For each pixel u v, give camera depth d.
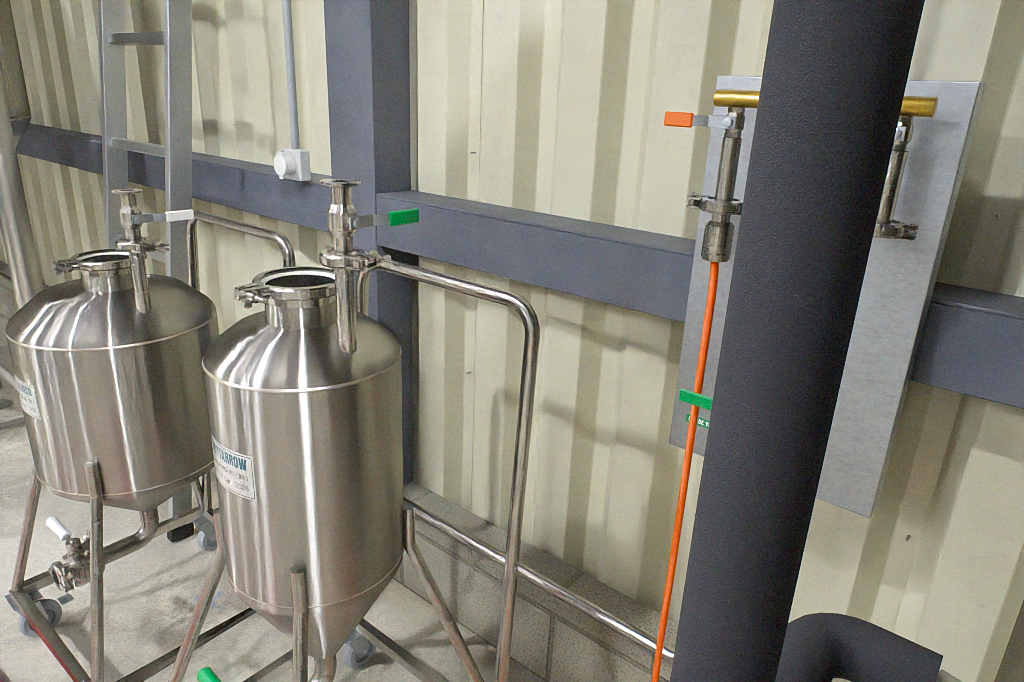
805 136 0.195
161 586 1.850
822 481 1.018
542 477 1.614
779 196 0.204
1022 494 1.002
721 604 0.250
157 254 1.880
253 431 0.910
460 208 1.437
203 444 1.450
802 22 0.189
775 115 0.201
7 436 2.567
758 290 0.215
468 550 1.671
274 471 0.926
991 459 1.017
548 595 1.527
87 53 2.675
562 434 1.542
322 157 1.855
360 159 1.580
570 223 1.326
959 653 1.111
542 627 1.565
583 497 1.586
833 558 1.208
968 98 0.799
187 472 1.427
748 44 1.133
